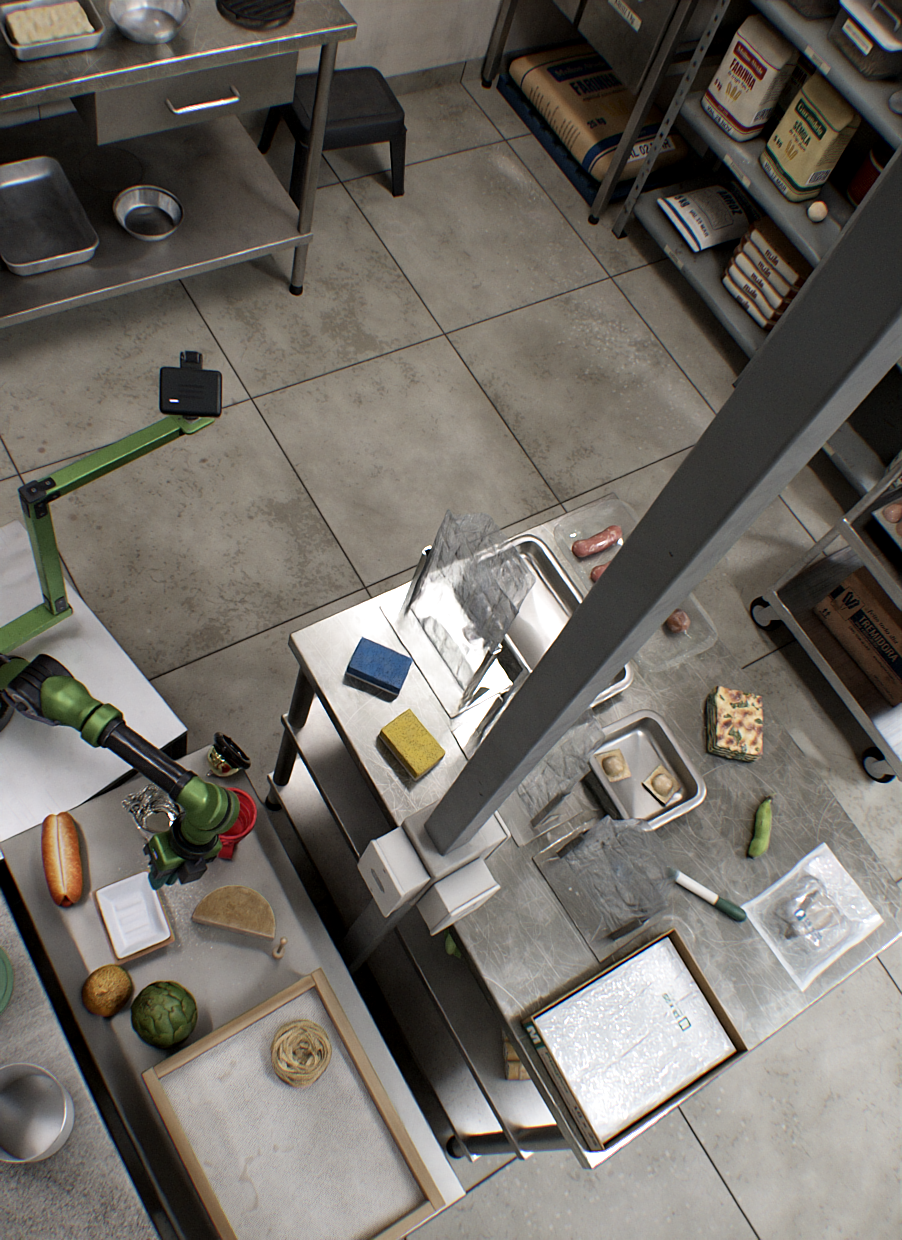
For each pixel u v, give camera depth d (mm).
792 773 1801
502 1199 2195
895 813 2808
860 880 1737
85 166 2931
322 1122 1593
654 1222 2232
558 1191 2224
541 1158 2248
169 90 2325
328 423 3002
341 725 1672
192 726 2516
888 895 1735
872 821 2782
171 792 1449
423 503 2946
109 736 1465
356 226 3369
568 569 1897
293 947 1756
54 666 1507
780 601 2828
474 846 1281
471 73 3783
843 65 2682
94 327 2981
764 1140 2357
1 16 2173
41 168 2859
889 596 2680
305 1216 1531
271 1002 1629
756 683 2902
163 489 2792
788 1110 2398
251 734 2537
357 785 1988
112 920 1684
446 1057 2139
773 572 3088
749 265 3247
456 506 2965
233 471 2863
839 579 2931
